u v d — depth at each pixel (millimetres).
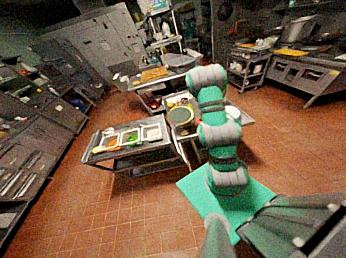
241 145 1629
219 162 348
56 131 2239
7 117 2022
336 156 1278
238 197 490
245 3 2875
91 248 1176
